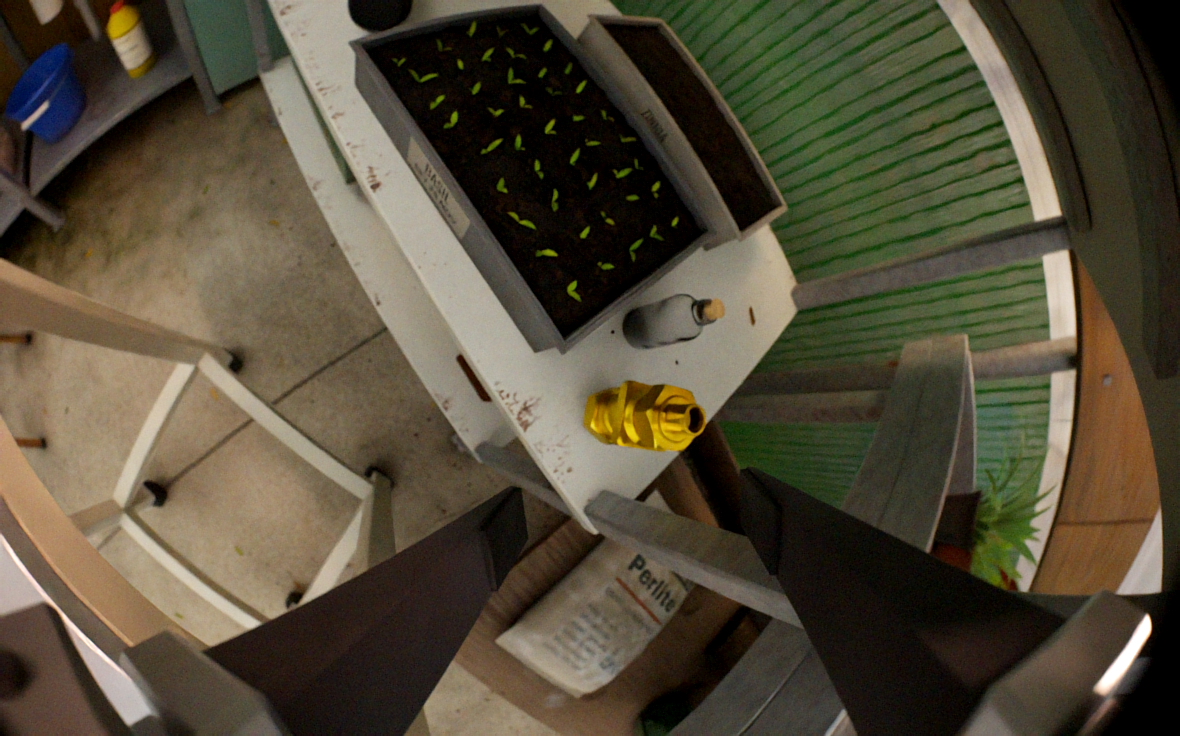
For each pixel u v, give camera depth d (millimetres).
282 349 733
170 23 424
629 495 336
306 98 607
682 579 748
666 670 797
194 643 82
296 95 597
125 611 62
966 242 250
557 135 293
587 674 618
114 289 532
